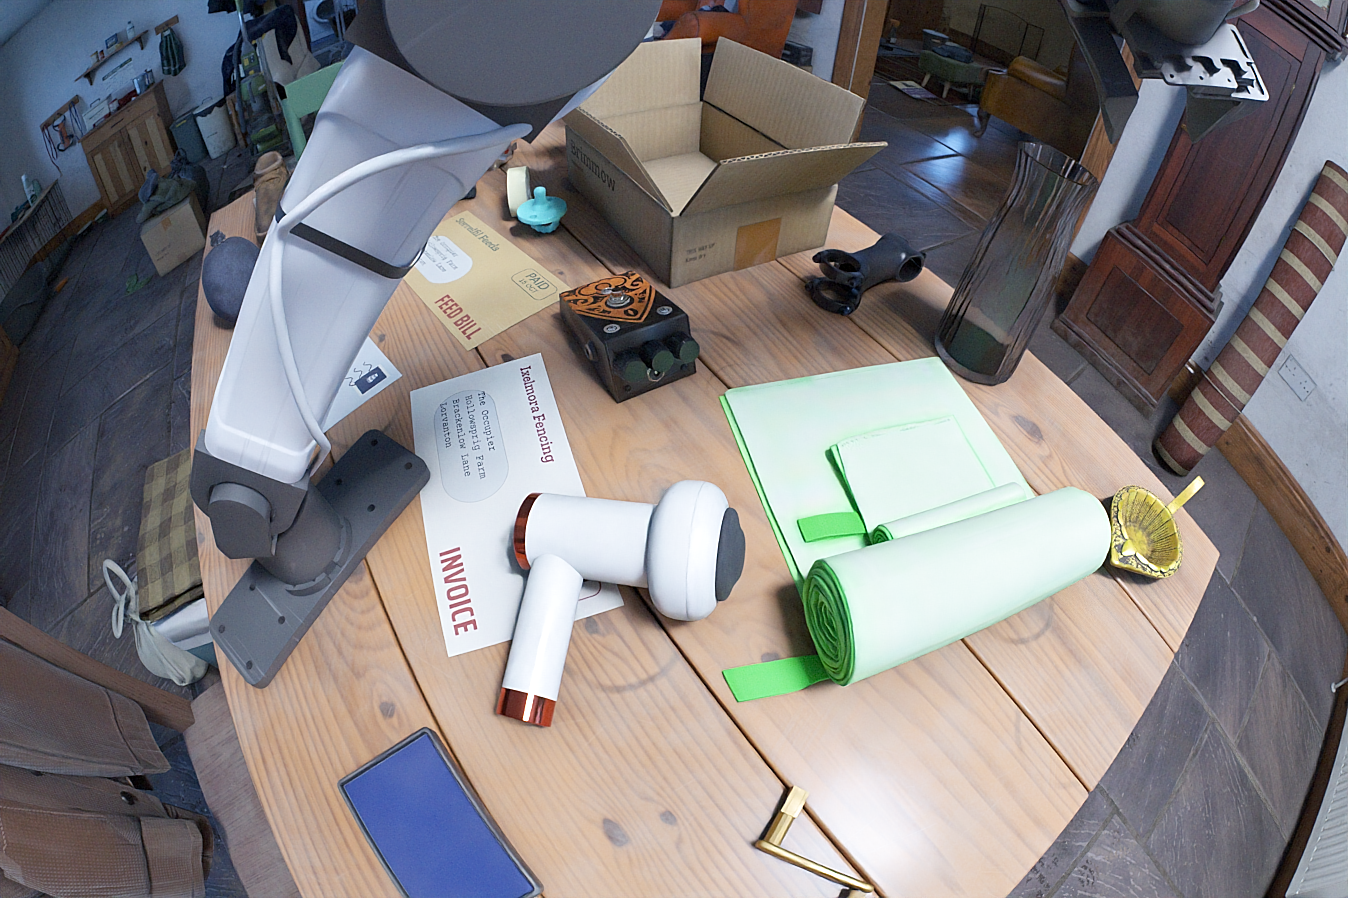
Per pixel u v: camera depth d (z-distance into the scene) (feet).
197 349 1.466
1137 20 0.499
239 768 1.530
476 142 0.404
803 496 1.257
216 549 1.074
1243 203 3.086
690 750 0.952
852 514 1.224
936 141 8.691
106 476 3.802
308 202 0.394
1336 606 3.593
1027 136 9.975
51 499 3.522
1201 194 3.448
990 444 1.379
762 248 1.696
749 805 0.898
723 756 0.948
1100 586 1.166
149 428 4.203
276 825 0.754
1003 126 10.084
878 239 1.739
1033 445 1.402
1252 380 3.534
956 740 0.968
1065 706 0.999
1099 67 0.611
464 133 0.408
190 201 5.622
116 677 1.213
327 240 0.474
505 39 0.319
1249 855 2.327
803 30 7.041
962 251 6.401
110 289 5.801
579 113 1.336
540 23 0.314
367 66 0.328
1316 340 3.241
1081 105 7.099
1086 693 1.014
